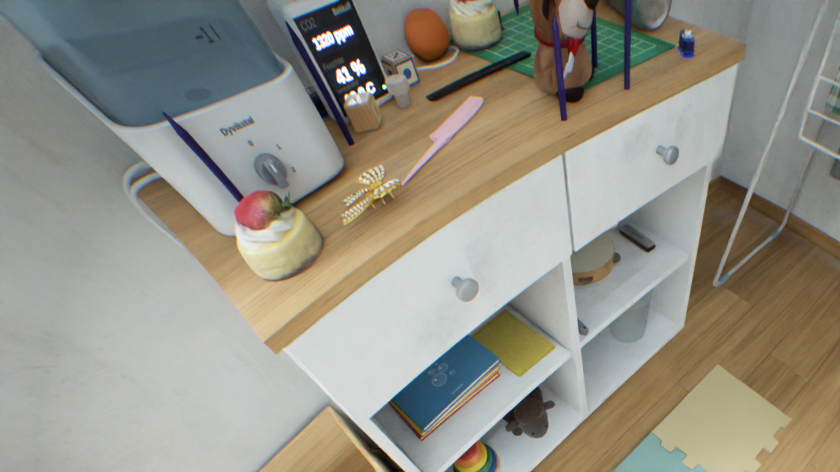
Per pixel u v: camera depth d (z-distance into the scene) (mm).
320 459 993
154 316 575
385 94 530
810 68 1097
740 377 1293
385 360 523
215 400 721
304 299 395
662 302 1241
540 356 901
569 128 495
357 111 487
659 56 580
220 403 733
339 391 494
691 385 1283
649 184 683
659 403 1262
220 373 700
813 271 1463
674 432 1216
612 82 546
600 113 510
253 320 388
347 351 468
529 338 914
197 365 660
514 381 894
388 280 451
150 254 533
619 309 960
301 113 399
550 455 1206
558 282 749
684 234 989
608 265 976
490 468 1072
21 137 434
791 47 1091
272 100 377
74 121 444
